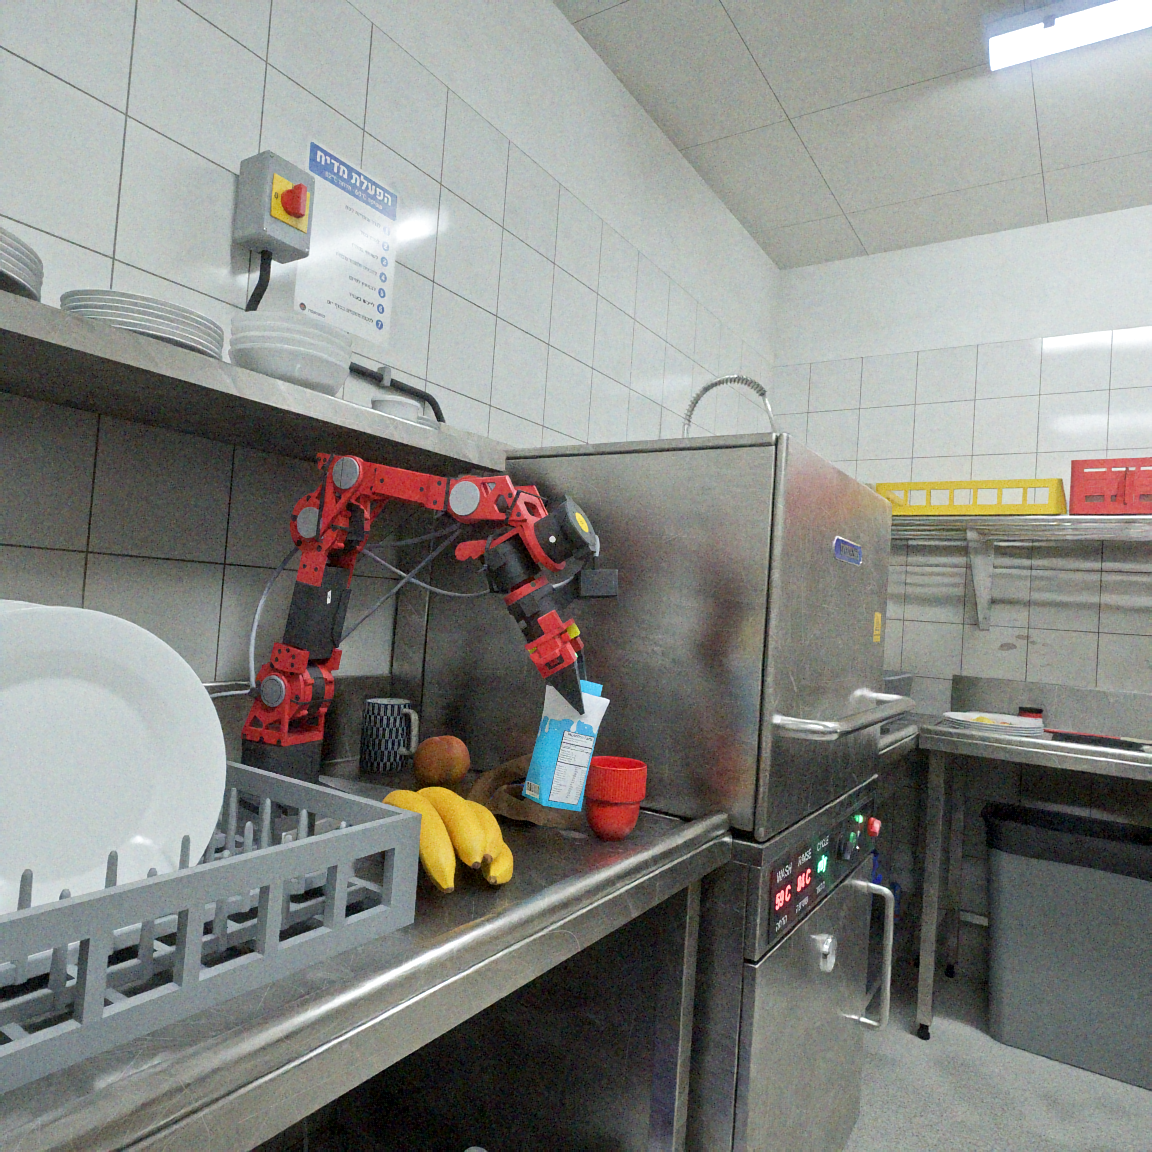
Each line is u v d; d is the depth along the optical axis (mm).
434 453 1181
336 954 657
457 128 1625
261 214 1162
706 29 1934
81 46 1031
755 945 1090
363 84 1418
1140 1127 1922
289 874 615
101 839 643
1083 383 2642
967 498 2810
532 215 1846
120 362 793
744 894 1102
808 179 2561
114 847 650
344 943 664
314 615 1038
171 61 1129
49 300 1011
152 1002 528
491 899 801
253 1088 480
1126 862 2115
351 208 1405
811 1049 1331
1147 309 2559
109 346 783
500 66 1730
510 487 922
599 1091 1205
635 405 2286
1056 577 2647
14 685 617
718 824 1073
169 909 535
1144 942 2093
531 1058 1275
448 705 1423
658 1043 1083
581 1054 1226
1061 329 2687
